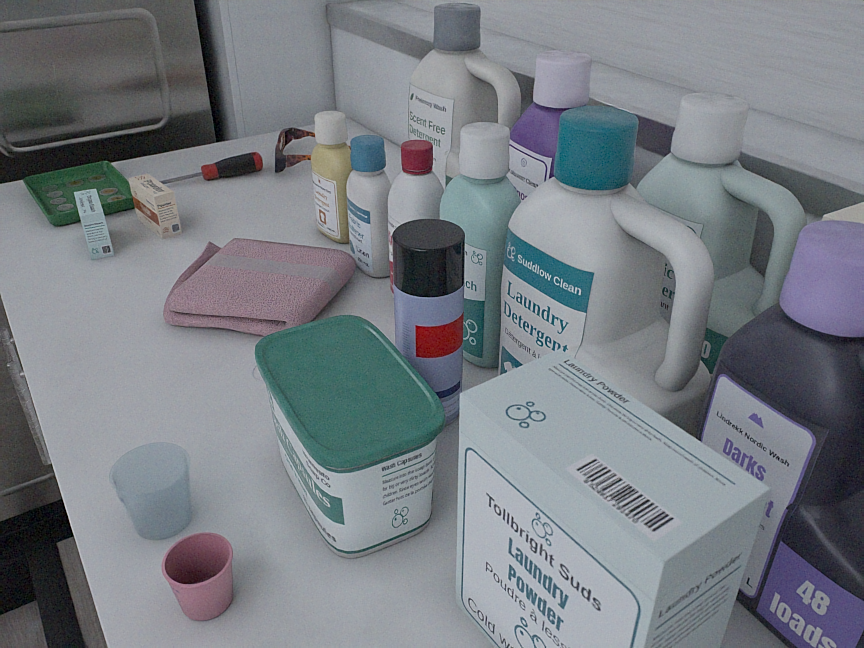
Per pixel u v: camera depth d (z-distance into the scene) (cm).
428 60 103.9
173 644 55.2
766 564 53.5
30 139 138.6
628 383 62.2
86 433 74.9
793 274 48.0
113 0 135.5
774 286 70.3
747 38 90.6
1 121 134.8
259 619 56.9
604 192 61.5
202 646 55.0
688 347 59.4
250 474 69.9
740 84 93.2
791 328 48.7
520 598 49.2
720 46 94.0
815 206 74.6
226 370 83.5
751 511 40.0
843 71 82.1
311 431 56.7
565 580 44.0
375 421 57.7
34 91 135.4
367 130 151.4
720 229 72.1
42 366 84.4
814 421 47.5
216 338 88.9
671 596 38.8
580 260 61.1
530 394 47.1
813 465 48.6
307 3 150.0
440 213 80.4
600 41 110.6
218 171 129.1
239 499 67.2
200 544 58.2
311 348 66.0
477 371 83.0
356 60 148.8
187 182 129.3
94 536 63.8
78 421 76.4
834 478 48.8
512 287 69.0
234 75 148.8
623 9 105.3
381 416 58.1
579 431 44.2
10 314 93.7
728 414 53.2
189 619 56.9
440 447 72.7
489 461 47.0
